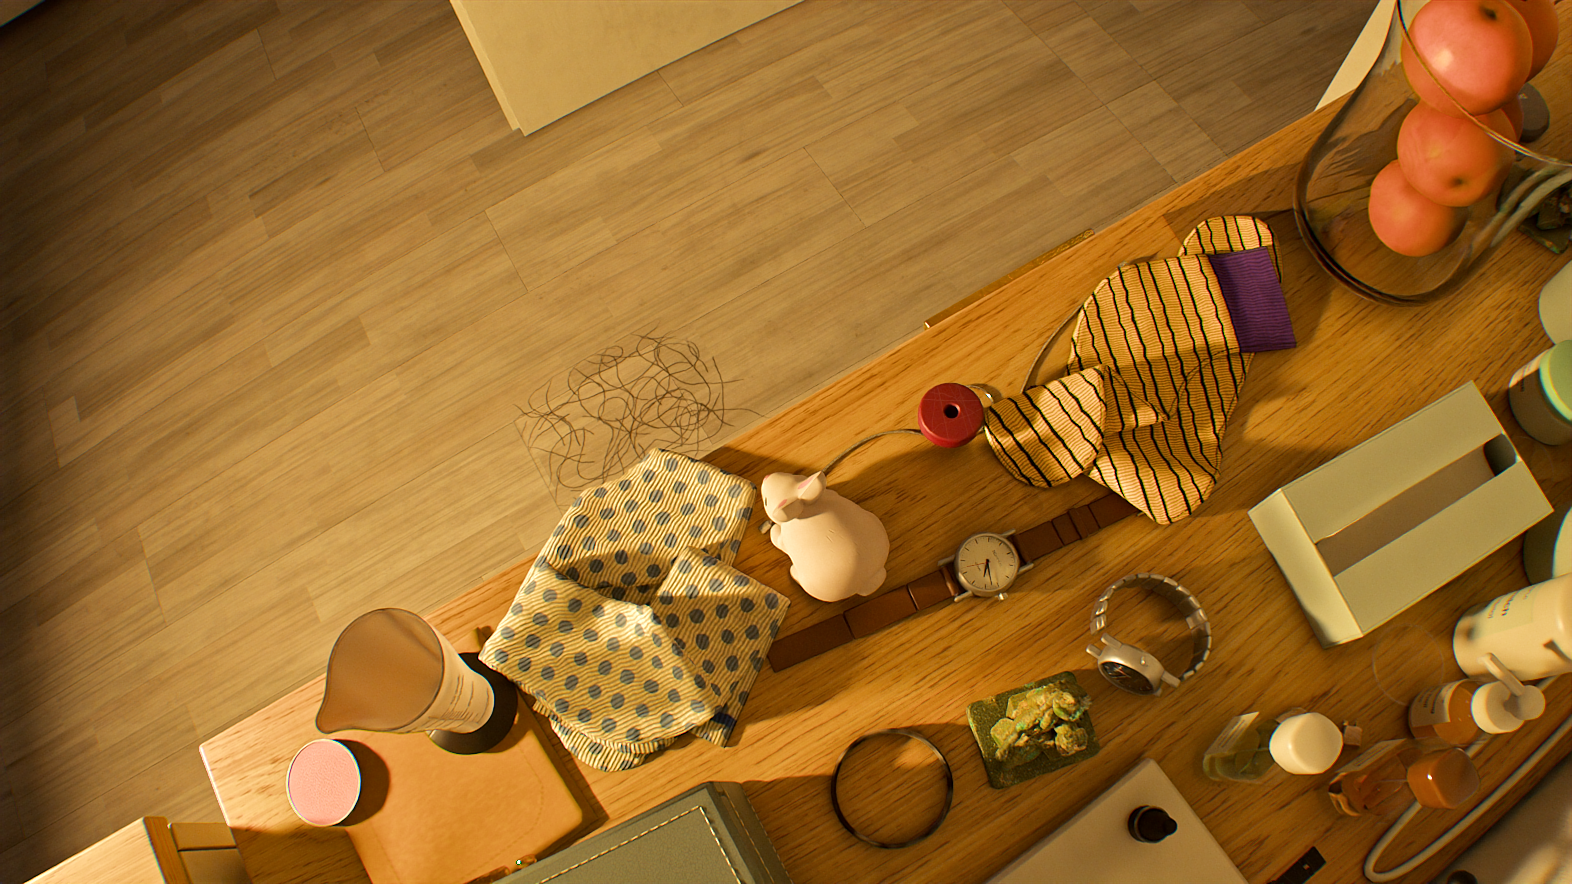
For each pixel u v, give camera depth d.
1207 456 0.569
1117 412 0.567
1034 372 0.603
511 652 0.542
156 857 0.475
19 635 1.354
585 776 0.531
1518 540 0.540
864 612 0.553
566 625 0.547
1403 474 0.512
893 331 1.448
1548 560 0.507
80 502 1.434
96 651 1.338
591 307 1.495
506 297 1.513
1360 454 0.518
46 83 1.814
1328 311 0.606
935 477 0.582
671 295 1.494
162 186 1.664
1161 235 0.633
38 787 1.262
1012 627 0.547
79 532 1.414
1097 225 1.495
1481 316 0.598
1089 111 1.577
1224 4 1.658
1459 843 0.478
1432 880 0.483
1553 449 0.559
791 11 1.695
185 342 1.530
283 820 0.528
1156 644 0.537
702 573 0.554
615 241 1.536
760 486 0.587
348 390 1.472
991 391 0.600
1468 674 0.509
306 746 0.539
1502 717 0.430
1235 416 0.584
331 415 1.459
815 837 0.512
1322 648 0.528
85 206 1.667
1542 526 0.521
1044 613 0.549
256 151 1.672
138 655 1.333
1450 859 0.476
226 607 1.354
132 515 1.419
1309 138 0.657
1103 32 1.641
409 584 1.352
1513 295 0.602
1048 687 0.483
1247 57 1.609
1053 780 0.514
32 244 1.646
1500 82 0.420
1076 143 1.554
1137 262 0.627
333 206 1.607
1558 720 0.497
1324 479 0.514
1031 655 0.541
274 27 1.795
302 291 1.547
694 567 0.555
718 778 0.527
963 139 1.568
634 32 1.549
